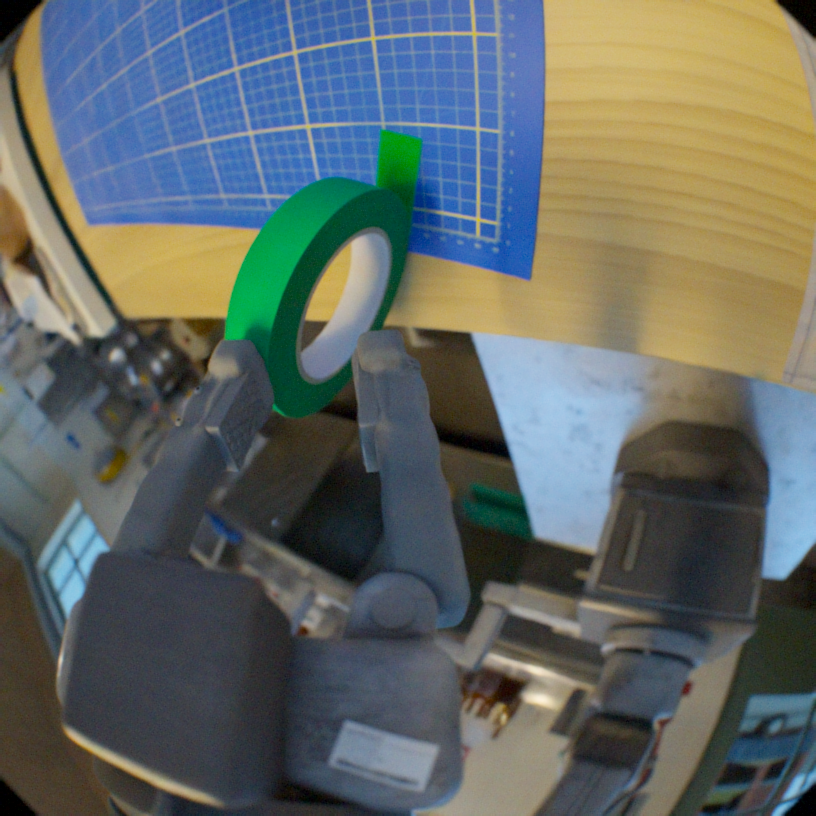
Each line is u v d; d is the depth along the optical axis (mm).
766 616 1212
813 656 875
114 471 3492
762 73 58
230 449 125
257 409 144
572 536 702
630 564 340
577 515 640
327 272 281
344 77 155
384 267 219
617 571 348
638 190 140
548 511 676
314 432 2035
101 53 160
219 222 287
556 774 1170
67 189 369
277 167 221
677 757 981
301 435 2048
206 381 136
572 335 221
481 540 2161
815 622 998
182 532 102
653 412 406
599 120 125
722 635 258
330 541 1935
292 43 144
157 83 186
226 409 123
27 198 367
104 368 2840
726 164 105
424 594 79
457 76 136
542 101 129
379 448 114
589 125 130
